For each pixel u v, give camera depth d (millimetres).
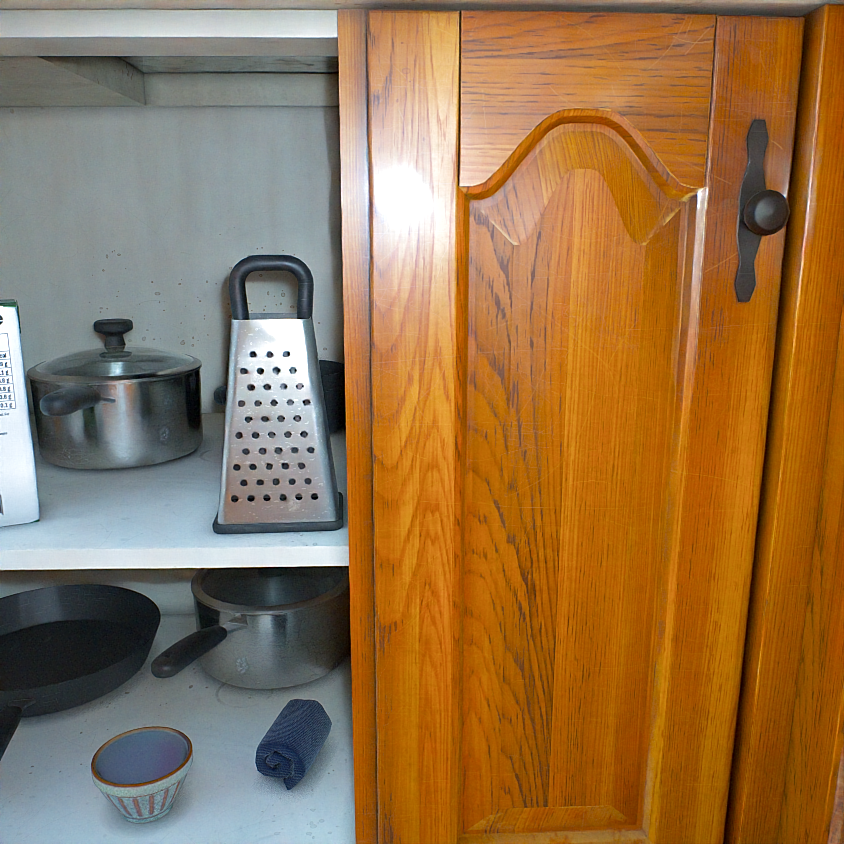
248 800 832
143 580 1213
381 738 675
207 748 914
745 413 623
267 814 813
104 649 1114
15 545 688
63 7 556
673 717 682
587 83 565
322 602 1027
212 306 1125
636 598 661
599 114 571
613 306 603
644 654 676
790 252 595
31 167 1074
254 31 568
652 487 642
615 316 605
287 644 1015
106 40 575
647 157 580
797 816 628
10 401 709
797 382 600
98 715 974
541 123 570
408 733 675
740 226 589
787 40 563
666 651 669
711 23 559
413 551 638
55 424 885
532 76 562
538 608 656
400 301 594
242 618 1003
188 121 1069
